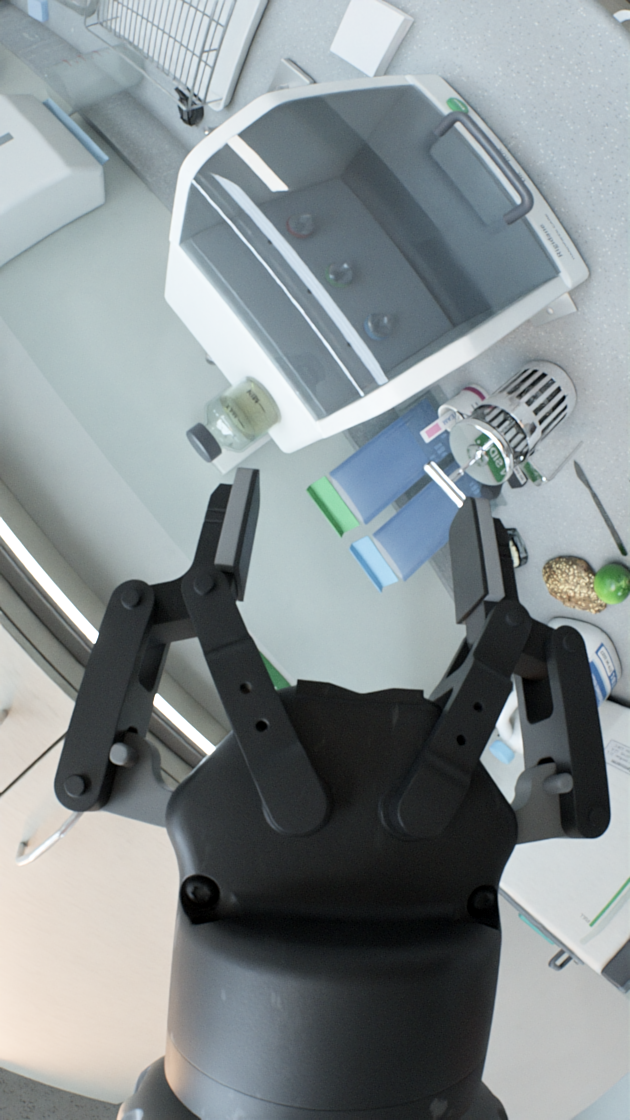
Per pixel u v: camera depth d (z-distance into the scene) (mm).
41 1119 305
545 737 107
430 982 51
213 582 111
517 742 641
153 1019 356
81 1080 326
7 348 506
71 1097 420
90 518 588
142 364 583
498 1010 693
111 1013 336
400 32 187
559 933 436
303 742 94
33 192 376
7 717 283
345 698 101
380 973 51
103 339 557
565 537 583
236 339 367
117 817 322
